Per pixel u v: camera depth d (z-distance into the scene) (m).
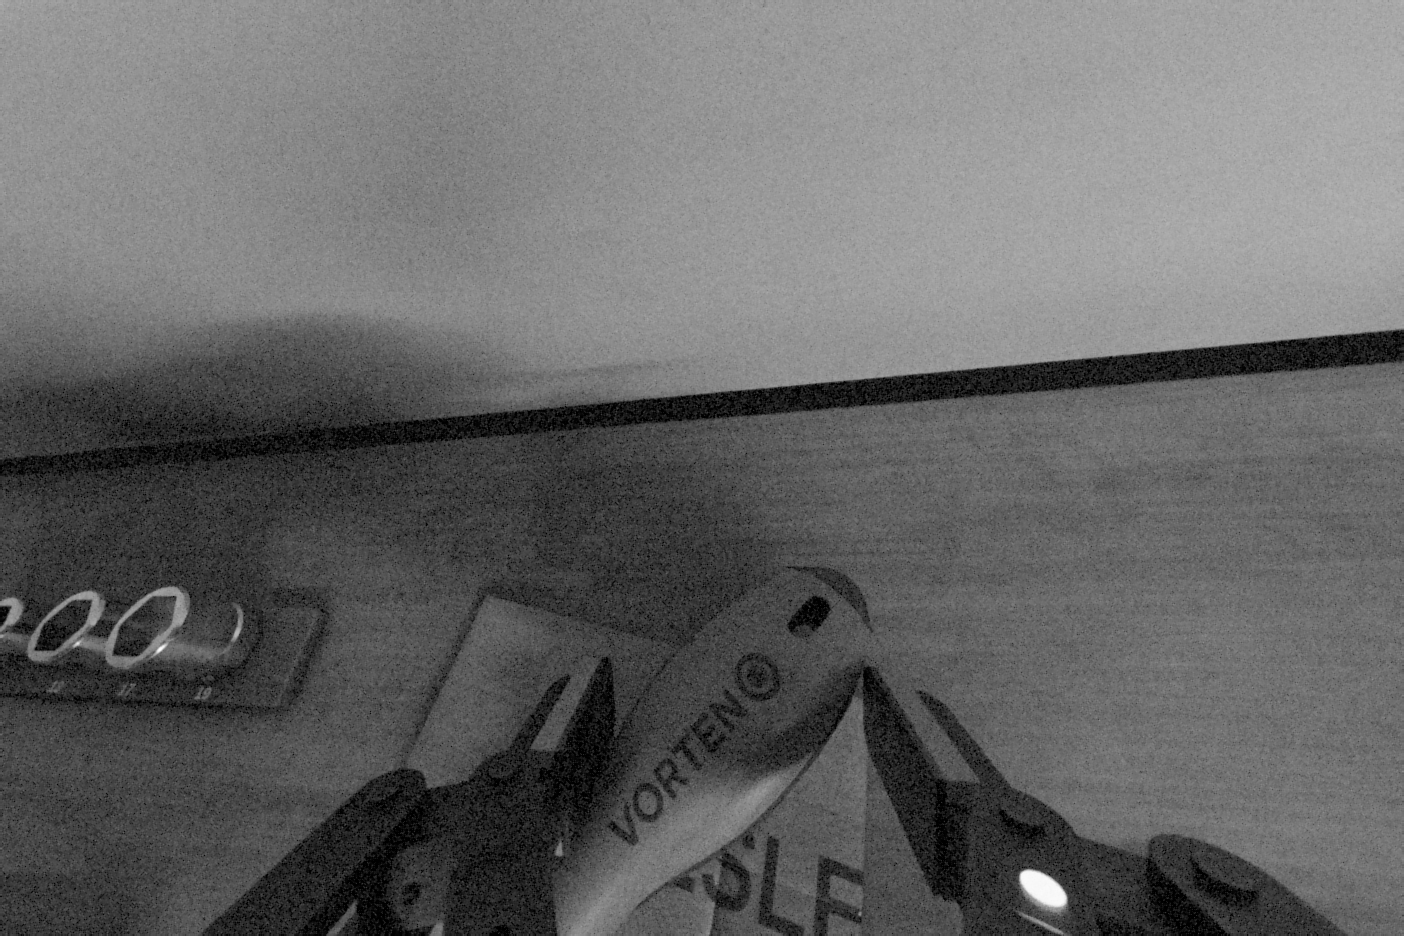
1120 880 0.058
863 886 0.103
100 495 0.238
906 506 0.150
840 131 0.126
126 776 0.150
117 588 0.199
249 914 0.056
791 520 0.155
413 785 0.075
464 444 0.206
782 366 0.202
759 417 0.182
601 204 0.146
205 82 0.123
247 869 0.128
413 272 0.171
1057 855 0.057
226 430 0.269
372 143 0.134
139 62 0.120
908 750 0.082
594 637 0.142
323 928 0.056
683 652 0.107
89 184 0.149
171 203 0.153
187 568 0.197
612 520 0.169
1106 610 0.123
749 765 0.088
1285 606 0.116
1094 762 0.107
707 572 0.151
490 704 0.137
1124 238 0.146
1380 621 0.111
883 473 0.158
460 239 0.158
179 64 0.120
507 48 0.114
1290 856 0.093
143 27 0.114
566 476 0.185
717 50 0.112
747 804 0.088
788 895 0.101
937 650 0.125
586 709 0.097
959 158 0.130
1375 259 0.148
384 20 0.111
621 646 0.139
